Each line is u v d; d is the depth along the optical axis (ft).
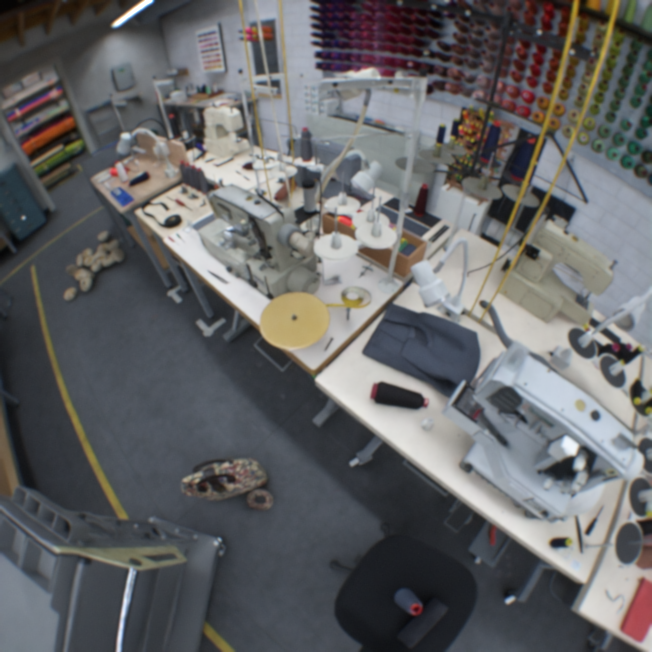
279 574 3.736
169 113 12.806
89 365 5.884
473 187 2.785
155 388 5.585
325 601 3.489
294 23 6.163
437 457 2.480
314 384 5.644
